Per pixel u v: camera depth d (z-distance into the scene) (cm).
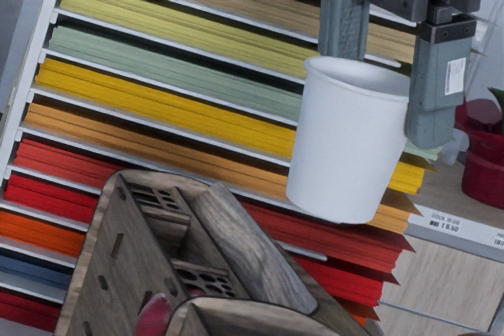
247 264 74.9
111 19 112.1
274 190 115.2
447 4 62.3
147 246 74.8
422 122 65.0
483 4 545.2
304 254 114.7
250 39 111.8
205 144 118.5
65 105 117.8
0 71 570.8
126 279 77.5
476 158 227.7
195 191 87.2
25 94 112.9
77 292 88.6
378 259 115.5
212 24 111.7
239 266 75.4
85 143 114.6
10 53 519.2
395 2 63.4
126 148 115.4
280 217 114.7
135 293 74.8
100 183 115.4
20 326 119.0
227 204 83.1
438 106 64.4
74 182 115.3
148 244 74.7
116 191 83.9
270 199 113.8
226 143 113.2
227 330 65.4
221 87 112.4
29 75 112.4
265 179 115.1
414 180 114.2
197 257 77.8
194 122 114.5
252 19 110.7
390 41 111.9
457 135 561.1
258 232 77.1
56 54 111.7
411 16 62.3
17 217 118.3
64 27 111.9
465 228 211.7
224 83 112.1
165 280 68.5
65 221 116.0
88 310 84.9
